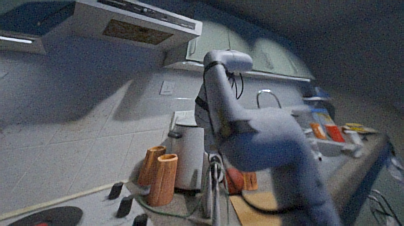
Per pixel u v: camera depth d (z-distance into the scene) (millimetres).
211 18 1145
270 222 314
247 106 1043
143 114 646
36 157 422
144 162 514
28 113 467
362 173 561
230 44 1044
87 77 619
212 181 442
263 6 1650
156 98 723
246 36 1300
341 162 595
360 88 1655
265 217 328
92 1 501
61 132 480
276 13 1791
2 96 460
